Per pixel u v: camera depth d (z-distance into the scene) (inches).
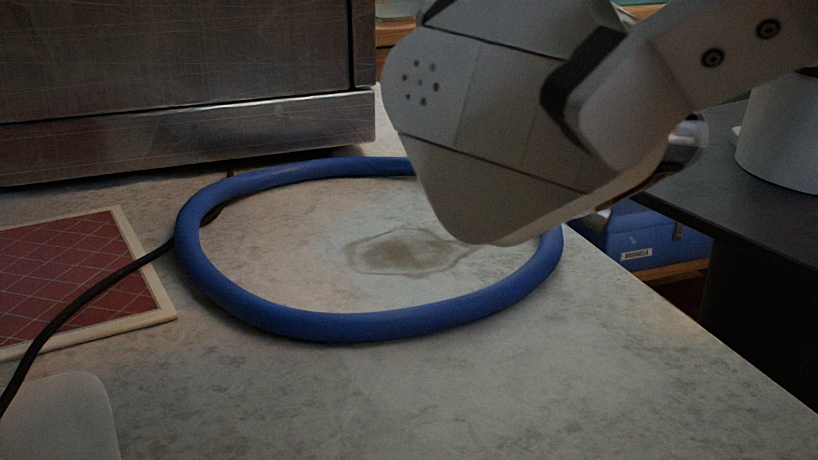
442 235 22.13
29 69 22.91
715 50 5.01
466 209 6.71
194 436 14.44
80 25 22.91
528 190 6.42
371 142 29.38
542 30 6.23
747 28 4.89
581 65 5.36
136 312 17.95
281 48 25.28
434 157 6.82
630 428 14.64
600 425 14.72
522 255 21.02
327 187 25.36
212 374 16.17
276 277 19.91
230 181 23.67
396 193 24.91
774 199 23.06
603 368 16.36
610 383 15.90
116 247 20.95
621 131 5.29
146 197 24.61
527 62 6.31
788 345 25.26
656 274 76.16
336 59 26.09
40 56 22.87
